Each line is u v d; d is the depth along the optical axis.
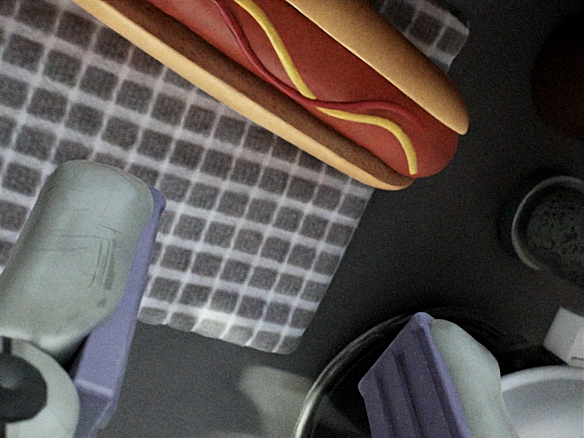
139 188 0.086
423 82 0.216
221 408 0.347
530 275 0.388
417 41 0.244
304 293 0.275
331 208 0.267
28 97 0.215
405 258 0.358
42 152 0.220
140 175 0.233
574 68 0.322
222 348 0.338
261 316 0.270
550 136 0.366
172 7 0.194
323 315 0.351
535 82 0.348
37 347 0.060
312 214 0.266
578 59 0.321
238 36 0.197
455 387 0.092
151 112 0.228
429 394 0.092
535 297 0.393
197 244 0.252
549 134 0.365
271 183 0.255
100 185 0.082
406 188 0.346
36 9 0.210
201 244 0.252
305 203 0.263
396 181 0.239
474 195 0.361
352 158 0.229
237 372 0.345
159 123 0.231
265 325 0.273
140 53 0.222
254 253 0.262
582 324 0.292
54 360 0.060
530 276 0.388
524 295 0.390
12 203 0.221
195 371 0.337
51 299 0.065
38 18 0.210
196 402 0.342
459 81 0.339
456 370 0.094
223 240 0.255
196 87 0.232
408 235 0.354
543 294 0.395
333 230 0.271
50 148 0.220
